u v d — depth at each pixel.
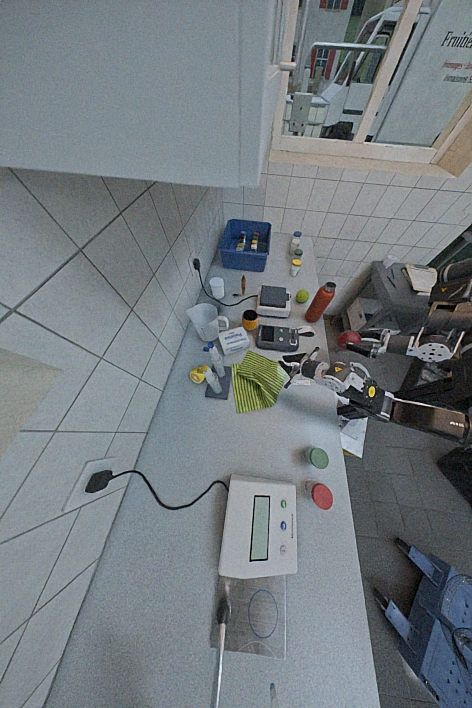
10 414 0.240
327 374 0.378
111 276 0.343
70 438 0.300
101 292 0.325
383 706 0.793
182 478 0.486
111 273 0.342
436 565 0.947
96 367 0.334
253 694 0.324
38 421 0.250
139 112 0.119
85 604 0.369
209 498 0.466
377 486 1.213
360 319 1.494
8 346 0.210
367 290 1.560
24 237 0.212
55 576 0.304
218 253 1.057
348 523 0.451
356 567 0.412
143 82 0.108
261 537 0.387
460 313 0.377
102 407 0.360
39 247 0.227
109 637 0.350
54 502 0.287
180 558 0.408
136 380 0.460
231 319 0.791
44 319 0.242
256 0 0.085
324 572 0.406
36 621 0.281
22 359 0.243
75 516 0.329
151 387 0.537
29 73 0.110
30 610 0.270
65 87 0.113
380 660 0.855
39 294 0.233
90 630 0.353
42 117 0.126
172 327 0.627
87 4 0.090
